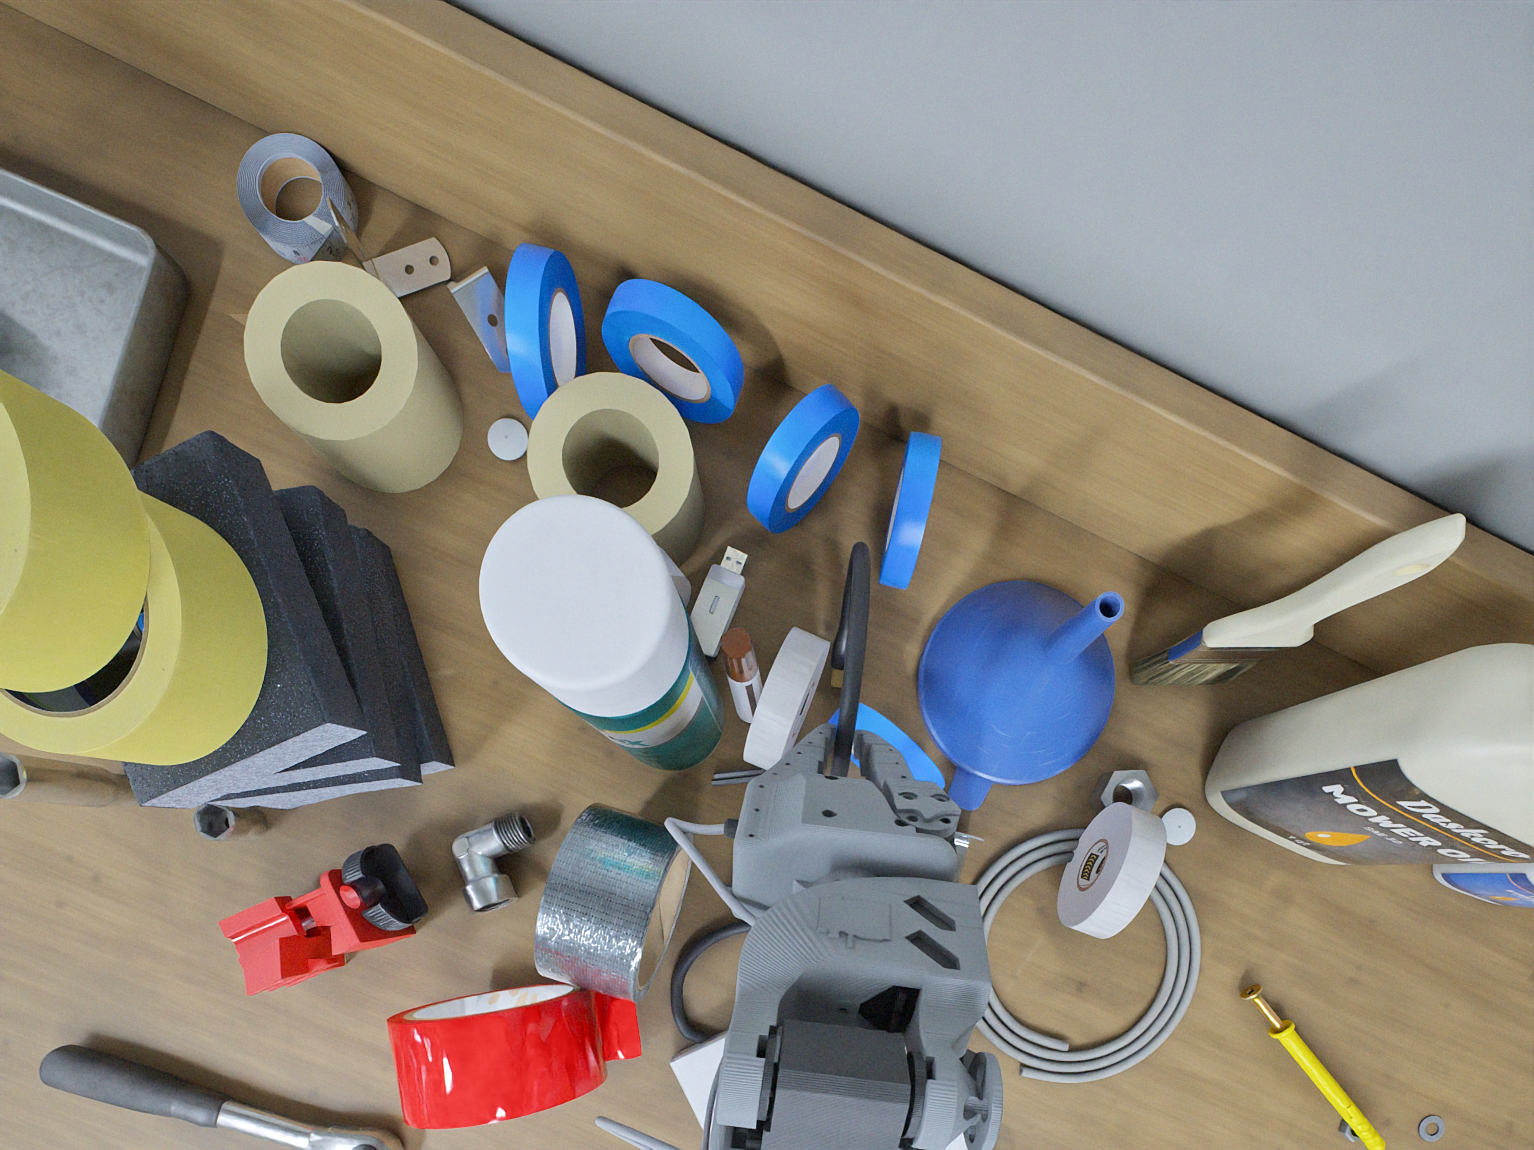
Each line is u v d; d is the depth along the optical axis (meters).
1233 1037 0.438
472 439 0.391
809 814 0.199
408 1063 0.327
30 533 0.222
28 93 0.369
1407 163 0.218
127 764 0.306
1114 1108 0.438
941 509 0.405
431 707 0.394
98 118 0.371
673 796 0.412
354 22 0.290
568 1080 0.344
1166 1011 0.429
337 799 0.404
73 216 0.363
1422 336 0.263
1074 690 0.362
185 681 0.266
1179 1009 0.429
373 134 0.344
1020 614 0.365
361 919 0.369
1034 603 0.373
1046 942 0.428
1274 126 0.223
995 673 0.366
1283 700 0.422
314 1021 0.414
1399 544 0.253
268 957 0.371
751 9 0.252
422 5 0.284
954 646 0.388
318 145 0.365
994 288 0.302
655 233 0.330
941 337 0.319
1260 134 0.227
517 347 0.331
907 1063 0.160
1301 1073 0.441
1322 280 0.259
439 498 0.393
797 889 0.209
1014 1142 0.437
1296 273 0.261
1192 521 0.365
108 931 0.405
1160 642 0.416
